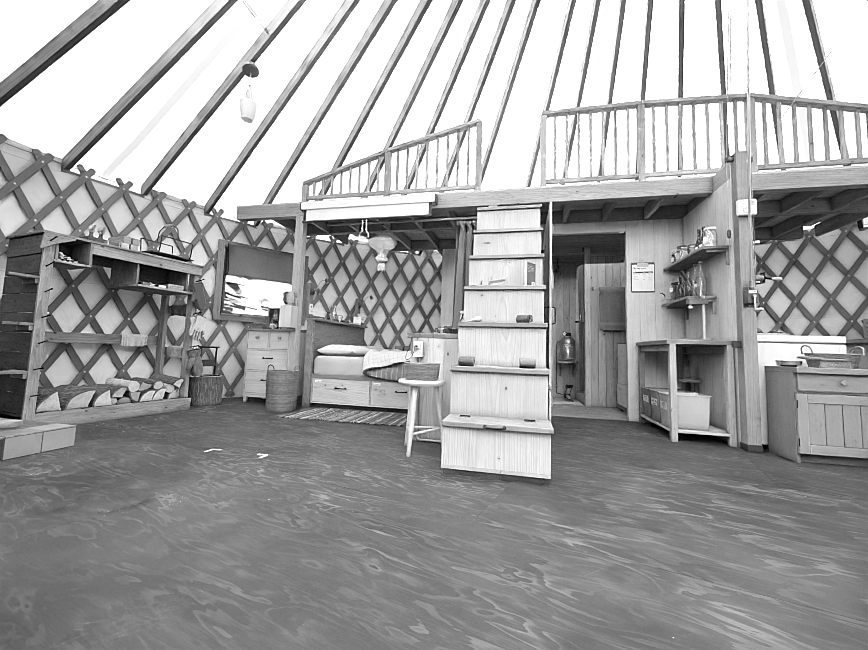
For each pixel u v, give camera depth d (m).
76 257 3.066
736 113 3.381
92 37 2.645
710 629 0.917
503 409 2.187
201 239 4.427
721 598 1.037
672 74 3.528
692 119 3.462
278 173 4.327
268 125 3.617
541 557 1.217
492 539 1.324
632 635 0.889
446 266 5.344
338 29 3.007
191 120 3.488
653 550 1.284
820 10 2.857
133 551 1.177
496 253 3.192
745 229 2.849
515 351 2.422
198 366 3.704
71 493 1.604
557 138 4.271
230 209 4.658
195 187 4.198
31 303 2.739
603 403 4.799
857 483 2.073
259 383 4.274
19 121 3.016
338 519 1.441
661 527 1.460
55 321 3.366
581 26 3.304
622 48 3.420
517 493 1.766
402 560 1.174
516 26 3.314
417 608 0.959
